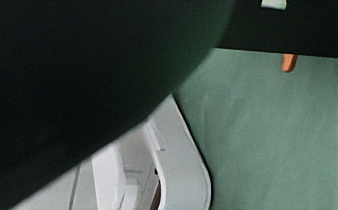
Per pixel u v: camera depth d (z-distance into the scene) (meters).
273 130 0.191
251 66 0.205
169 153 0.233
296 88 0.179
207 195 0.227
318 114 0.169
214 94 0.231
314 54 0.149
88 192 0.450
